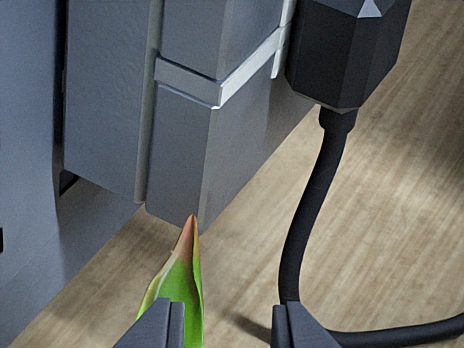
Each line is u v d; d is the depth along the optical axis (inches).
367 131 19.36
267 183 18.05
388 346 15.60
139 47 11.32
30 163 12.56
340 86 12.02
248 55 11.50
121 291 15.96
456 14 22.59
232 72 11.25
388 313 16.24
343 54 11.78
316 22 11.72
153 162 12.14
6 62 11.22
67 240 14.30
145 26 11.13
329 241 17.22
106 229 15.31
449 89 20.59
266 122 12.92
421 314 16.30
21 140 12.16
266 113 12.78
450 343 15.94
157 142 11.94
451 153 19.19
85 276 16.09
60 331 15.28
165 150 11.95
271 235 17.17
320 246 17.12
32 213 13.10
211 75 11.06
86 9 11.39
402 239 17.45
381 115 19.75
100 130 12.27
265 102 12.59
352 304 16.30
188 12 10.76
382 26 11.70
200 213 12.25
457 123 19.85
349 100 12.18
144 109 11.80
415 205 18.08
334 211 17.74
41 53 11.78
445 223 17.84
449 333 15.78
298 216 14.00
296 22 12.02
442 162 18.98
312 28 11.79
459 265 17.16
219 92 11.13
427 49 21.50
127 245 16.66
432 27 22.11
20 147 12.20
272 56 12.15
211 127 11.46
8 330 13.78
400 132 19.45
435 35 21.90
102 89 11.91
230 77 11.20
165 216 12.52
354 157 18.80
